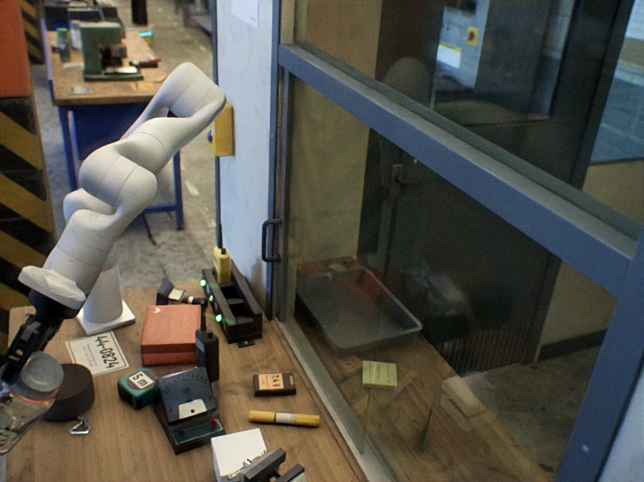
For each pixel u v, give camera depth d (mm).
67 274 865
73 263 865
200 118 1055
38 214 2144
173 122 991
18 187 2076
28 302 2276
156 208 3758
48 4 6005
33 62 7284
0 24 1842
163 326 1401
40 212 2143
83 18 4326
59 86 3432
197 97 1090
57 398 1183
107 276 1422
